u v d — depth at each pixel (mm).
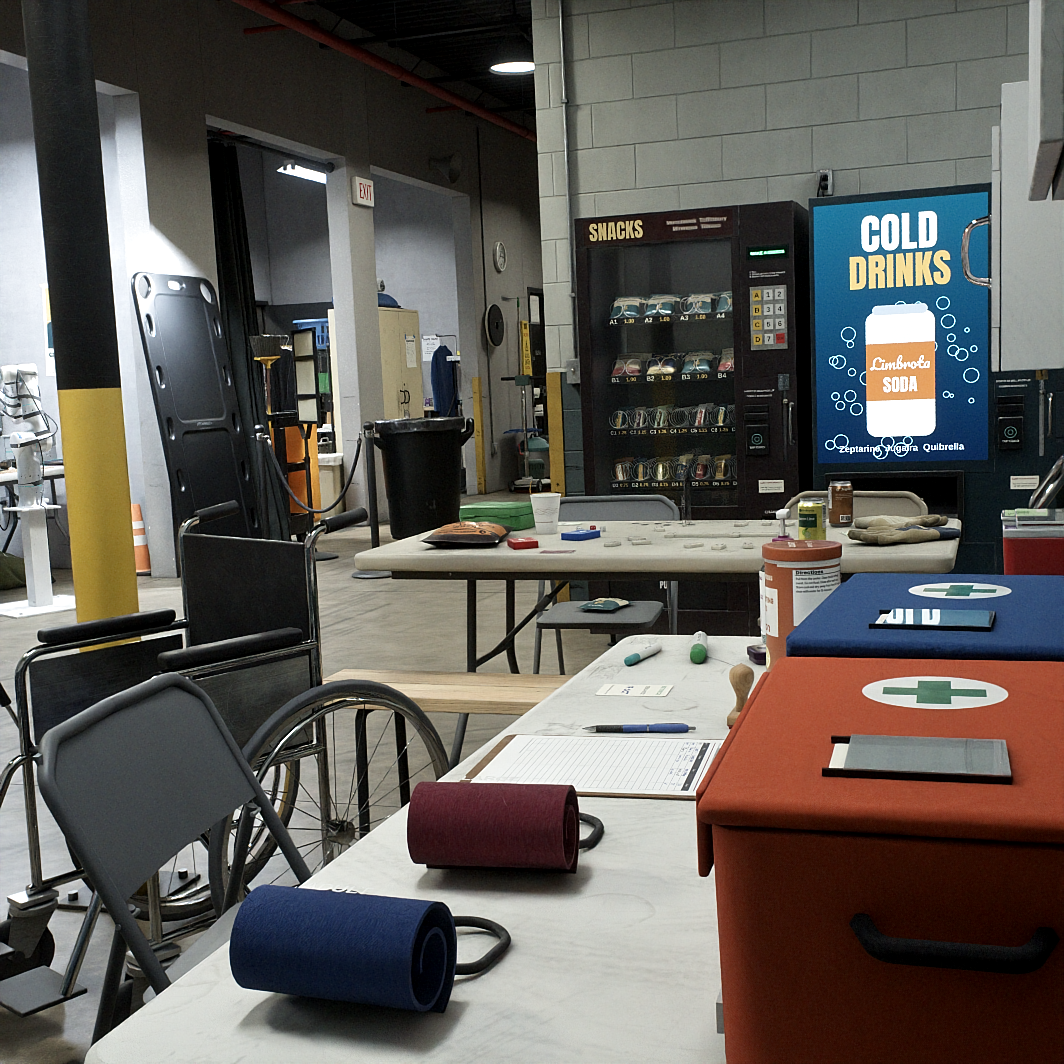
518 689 3228
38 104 3027
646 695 1897
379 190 15497
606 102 6433
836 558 1856
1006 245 2158
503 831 1193
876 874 788
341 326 11287
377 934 940
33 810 2771
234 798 2007
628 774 1518
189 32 8973
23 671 2741
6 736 4875
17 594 8375
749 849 808
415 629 6596
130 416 9212
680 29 6285
